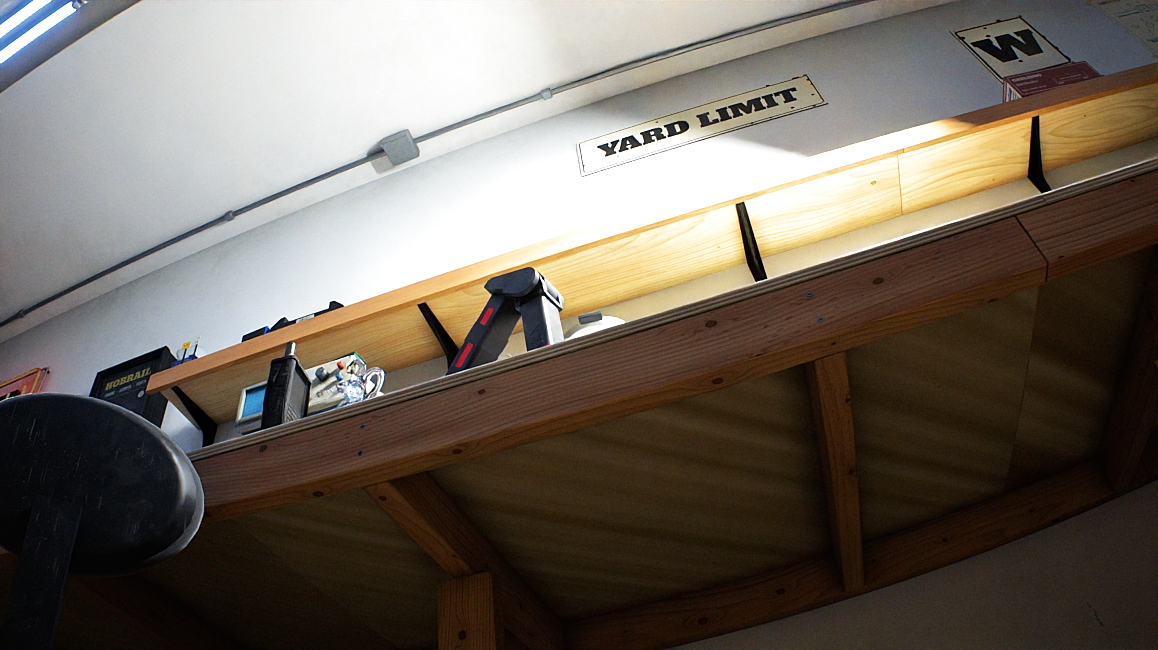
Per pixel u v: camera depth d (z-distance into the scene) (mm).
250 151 2792
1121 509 1284
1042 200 888
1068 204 871
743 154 2362
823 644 1346
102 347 2854
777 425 1123
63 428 867
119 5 2222
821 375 916
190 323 2728
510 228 2469
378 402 1018
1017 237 866
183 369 2104
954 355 1062
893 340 1024
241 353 2059
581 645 1458
